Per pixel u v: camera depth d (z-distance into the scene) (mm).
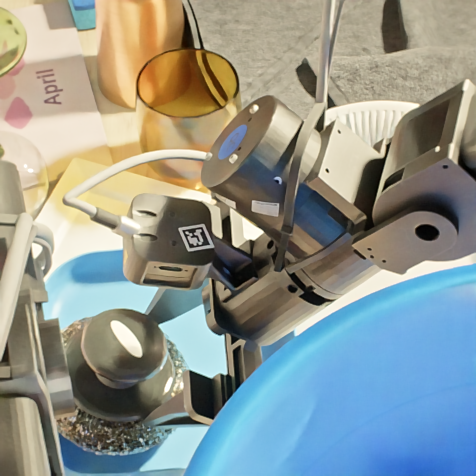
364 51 1144
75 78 1125
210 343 941
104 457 890
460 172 678
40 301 550
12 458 415
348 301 947
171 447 893
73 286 970
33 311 469
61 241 1010
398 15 1176
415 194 698
